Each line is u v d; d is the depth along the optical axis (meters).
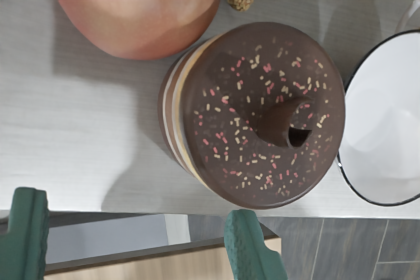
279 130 0.160
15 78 0.200
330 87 0.186
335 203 0.304
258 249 0.156
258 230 0.165
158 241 0.988
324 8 0.241
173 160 0.246
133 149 0.235
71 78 0.209
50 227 0.884
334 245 1.512
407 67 0.244
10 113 0.205
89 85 0.213
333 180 0.295
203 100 0.168
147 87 0.224
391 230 1.585
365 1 0.248
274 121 0.166
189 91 0.165
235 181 0.188
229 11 0.223
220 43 0.162
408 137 0.274
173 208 0.259
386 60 0.236
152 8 0.154
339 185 0.298
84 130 0.222
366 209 0.317
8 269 0.114
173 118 0.189
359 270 1.613
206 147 0.176
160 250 0.486
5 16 0.190
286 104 0.172
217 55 0.163
